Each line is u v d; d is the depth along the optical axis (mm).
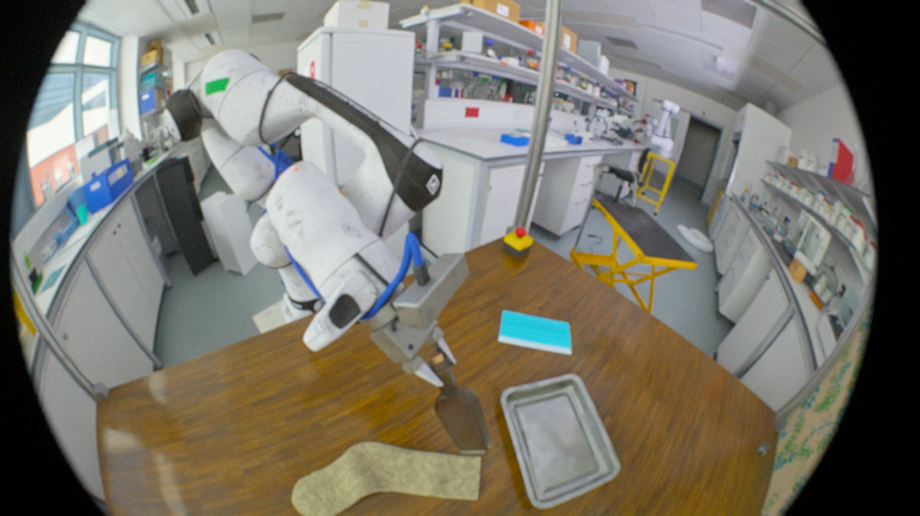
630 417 386
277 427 344
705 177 6223
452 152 1337
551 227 2314
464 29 1504
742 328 891
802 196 647
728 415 302
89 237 405
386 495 283
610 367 499
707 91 3076
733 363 801
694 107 3926
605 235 2556
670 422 350
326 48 896
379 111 1235
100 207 587
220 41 2856
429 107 1663
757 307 795
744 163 1904
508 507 271
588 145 2056
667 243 1195
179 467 187
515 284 739
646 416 379
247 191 431
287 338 516
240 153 395
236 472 242
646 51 2848
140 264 957
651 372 472
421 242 2183
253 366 437
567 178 2030
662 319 1525
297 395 409
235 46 3601
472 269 784
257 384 405
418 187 286
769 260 965
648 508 205
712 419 315
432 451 358
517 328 598
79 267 317
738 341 869
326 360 488
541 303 678
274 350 482
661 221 3142
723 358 962
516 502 277
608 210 1484
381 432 378
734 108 2878
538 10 2735
